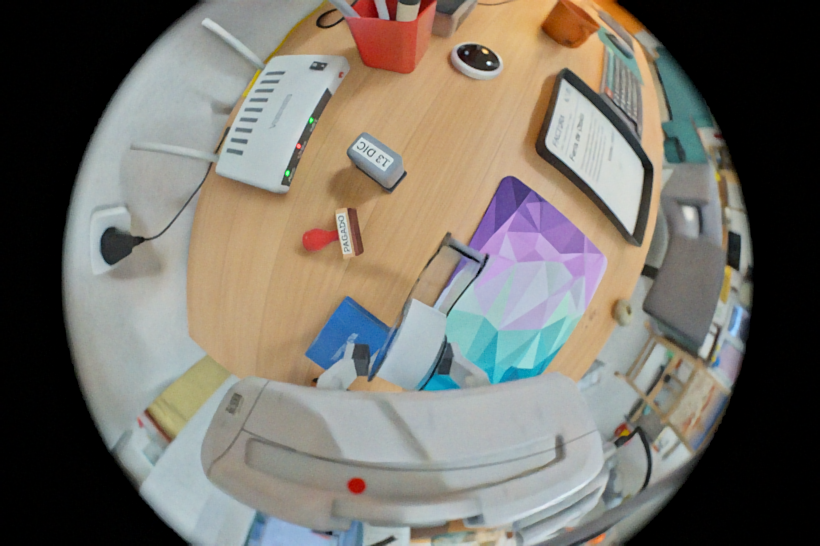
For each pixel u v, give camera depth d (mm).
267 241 228
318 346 243
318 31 145
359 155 150
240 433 60
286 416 76
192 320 263
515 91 177
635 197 193
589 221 216
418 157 205
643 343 1167
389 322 252
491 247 225
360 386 279
